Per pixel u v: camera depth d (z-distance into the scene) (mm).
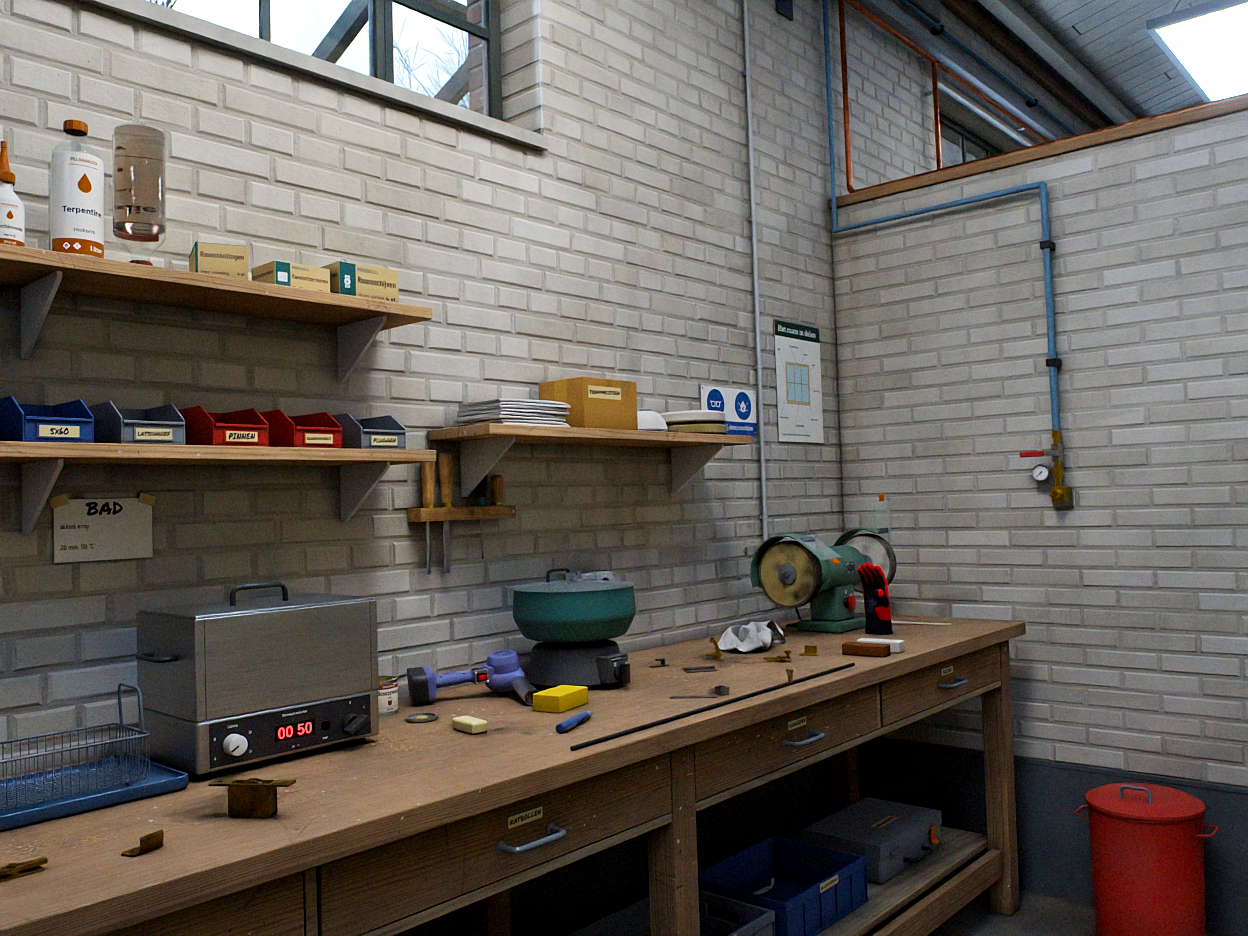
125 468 1824
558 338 2678
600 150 2846
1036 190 3289
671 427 2834
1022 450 3313
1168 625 3017
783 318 3520
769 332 3447
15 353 1699
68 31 1787
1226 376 2923
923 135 4463
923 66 4499
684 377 3081
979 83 4885
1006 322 3355
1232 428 2910
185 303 1876
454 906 1512
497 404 2274
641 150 2977
